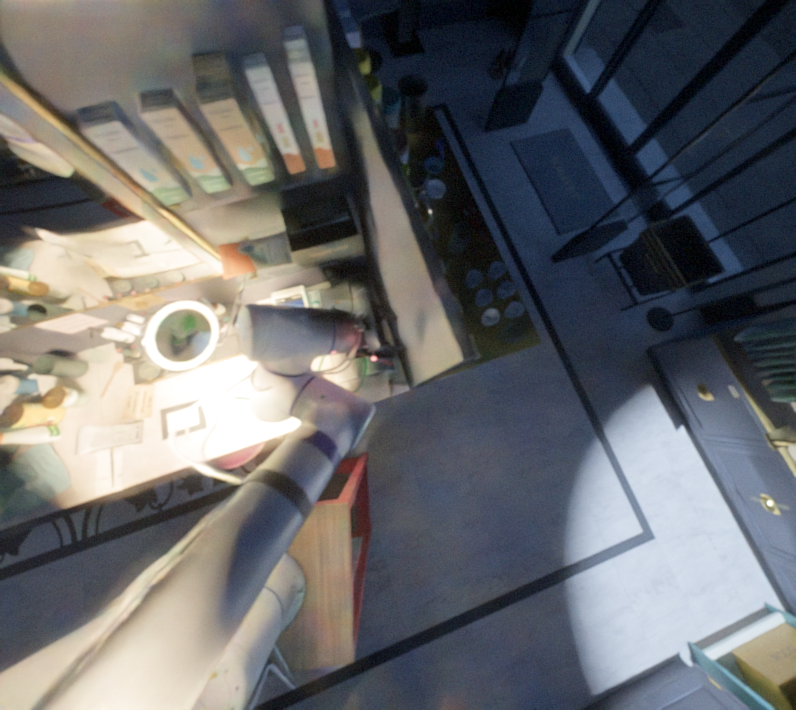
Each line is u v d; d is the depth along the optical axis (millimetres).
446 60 2389
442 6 2355
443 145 973
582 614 1438
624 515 1561
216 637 225
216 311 842
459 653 1377
